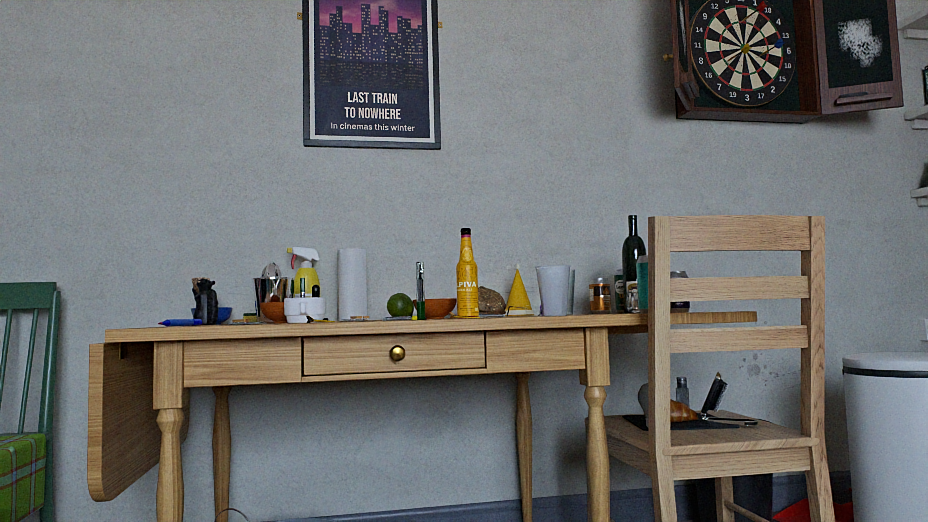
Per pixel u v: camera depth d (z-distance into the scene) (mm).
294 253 1997
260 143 2110
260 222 2090
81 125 2006
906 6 2675
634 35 2414
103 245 1991
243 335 1310
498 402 2198
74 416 1937
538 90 2319
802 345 1438
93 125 2013
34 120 1981
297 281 1989
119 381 1347
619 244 2333
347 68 2175
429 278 2185
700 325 2371
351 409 2099
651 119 2399
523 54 2319
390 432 2118
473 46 2283
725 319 1528
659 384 1375
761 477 2052
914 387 1701
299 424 2063
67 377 1942
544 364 1495
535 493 2198
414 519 2097
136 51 2056
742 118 2433
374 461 2100
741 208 2444
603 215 2330
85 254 1979
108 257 1991
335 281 2122
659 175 2387
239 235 2074
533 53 2327
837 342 2480
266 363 1373
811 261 1428
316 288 1774
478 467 2166
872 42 2384
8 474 1522
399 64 2212
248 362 1366
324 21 2172
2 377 1804
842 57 2413
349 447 2088
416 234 2188
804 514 2294
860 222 2545
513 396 2210
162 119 2055
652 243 1377
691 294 1386
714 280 1391
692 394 2343
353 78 2176
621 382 2292
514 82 2303
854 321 2503
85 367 1954
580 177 2324
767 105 2489
